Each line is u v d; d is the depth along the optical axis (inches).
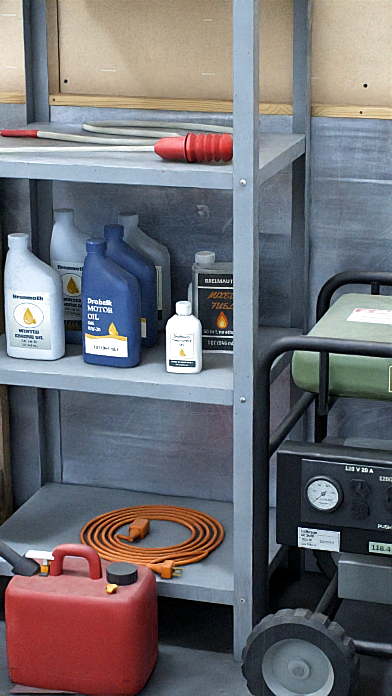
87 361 117.19
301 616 106.89
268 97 122.42
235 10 103.86
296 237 123.48
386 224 121.27
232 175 107.18
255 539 108.30
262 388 104.96
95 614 110.72
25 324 117.57
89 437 133.87
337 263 123.27
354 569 113.50
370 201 121.13
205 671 116.16
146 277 119.10
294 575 131.16
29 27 124.87
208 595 116.70
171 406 130.84
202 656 118.30
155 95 125.04
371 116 119.17
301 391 126.94
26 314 117.31
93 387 114.70
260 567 108.66
